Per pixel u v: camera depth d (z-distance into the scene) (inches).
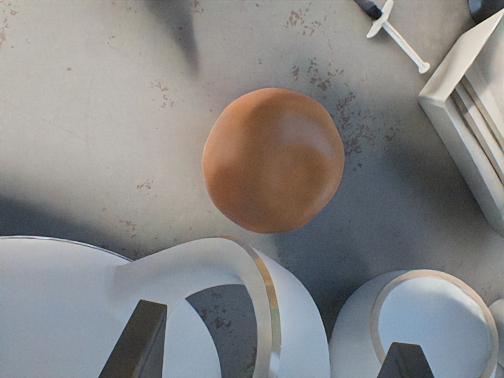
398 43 8.42
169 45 6.64
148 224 7.28
